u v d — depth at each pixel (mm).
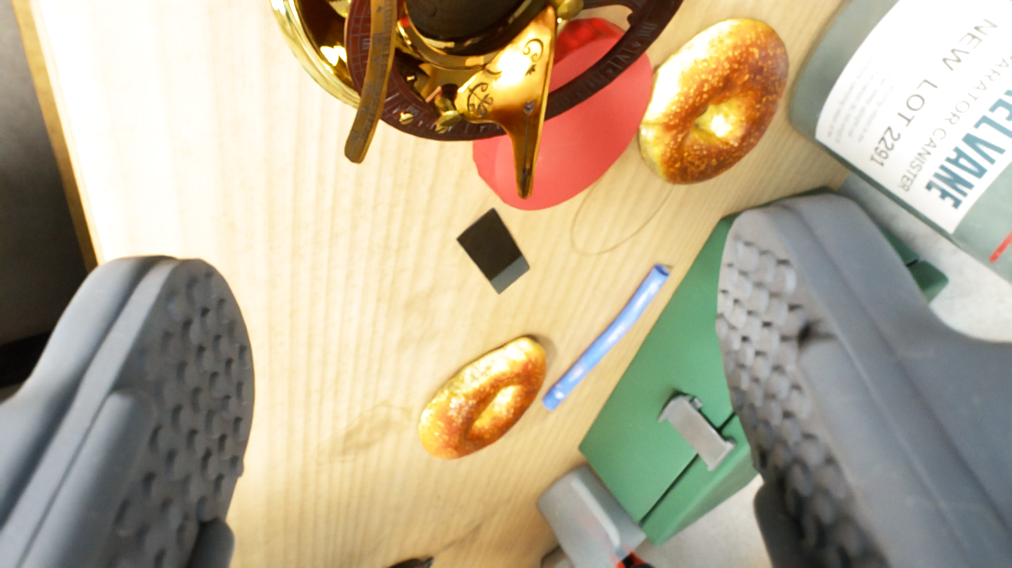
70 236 1248
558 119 301
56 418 57
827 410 53
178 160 230
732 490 708
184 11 198
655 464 652
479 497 675
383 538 600
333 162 269
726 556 915
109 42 192
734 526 887
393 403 437
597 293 498
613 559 925
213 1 200
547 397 571
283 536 481
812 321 61
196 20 201
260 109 234
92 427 57
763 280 72
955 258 583
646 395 639
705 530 934
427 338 404
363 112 148
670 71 340
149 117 214
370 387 406
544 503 840
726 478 606
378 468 492
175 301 71
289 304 313
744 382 79
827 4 399
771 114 387
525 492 757
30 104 1055
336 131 259
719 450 570
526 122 186
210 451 78
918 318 56
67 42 186
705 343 568
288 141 250
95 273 73
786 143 503
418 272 353
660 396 625
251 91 227
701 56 337
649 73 316
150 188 231
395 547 635
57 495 52
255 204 261
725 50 336
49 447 55
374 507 539
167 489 68
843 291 60
